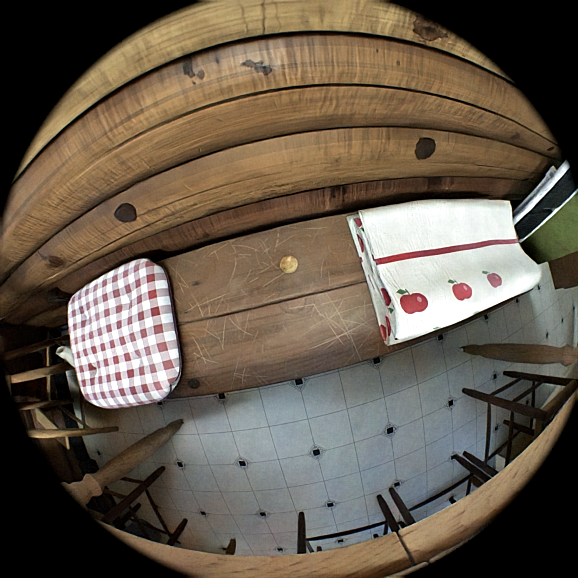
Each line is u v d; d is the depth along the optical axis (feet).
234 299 1.248
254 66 0.452
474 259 1.063
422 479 2.195
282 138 0.858
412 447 2.320
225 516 2.154
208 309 1.242
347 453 2.354
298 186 1.175
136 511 1.916
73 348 1.052
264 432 2.437
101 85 0.293
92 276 1.412
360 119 0.759
